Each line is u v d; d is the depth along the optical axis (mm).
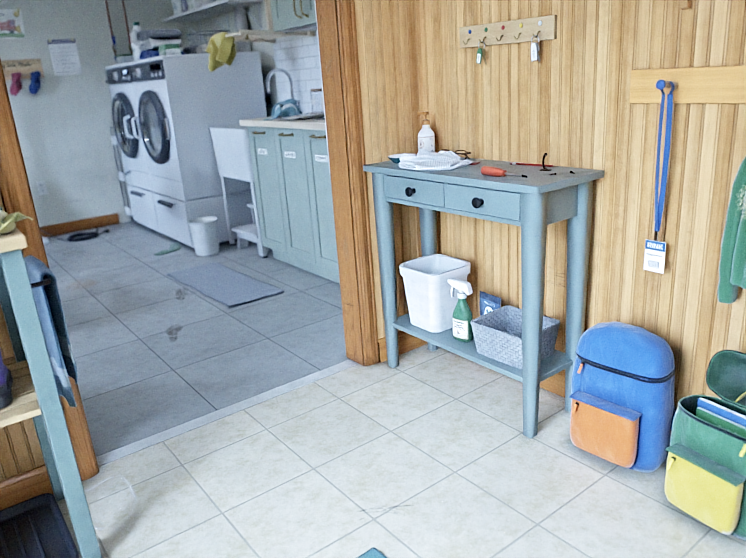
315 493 1781
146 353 2804
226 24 4991
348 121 2228
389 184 2237
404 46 2306
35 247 1688
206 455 2000
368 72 2234
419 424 2094
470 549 1532
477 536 1573
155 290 3671
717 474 1448
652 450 1724
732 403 1568
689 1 1539
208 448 2038
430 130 2322
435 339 2262
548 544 1529
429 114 2410
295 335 2890
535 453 1893
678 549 1481
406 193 2122
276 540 1608
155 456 2012
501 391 2268
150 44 4334
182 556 1572
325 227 3416
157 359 2734
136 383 2524
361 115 2249
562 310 2124
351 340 2564
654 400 1681
